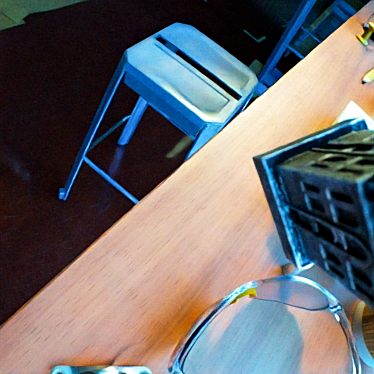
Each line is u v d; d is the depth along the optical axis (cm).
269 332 26.3
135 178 157.3
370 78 56.8
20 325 20.2
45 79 166.5
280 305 28.0
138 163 161.9
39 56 172.7
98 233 137.9
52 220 133.2
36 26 183.4
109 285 23.8
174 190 29.9
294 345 26.5
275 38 276.7
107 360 21.2
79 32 193.1
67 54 180.6
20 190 134.0
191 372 22.7
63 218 135.4
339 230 7.5
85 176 148.4
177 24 98.0
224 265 28.0
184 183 30.6
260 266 29.2
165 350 22.9
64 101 164.1
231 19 265.3
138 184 156.3
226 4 276.9
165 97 82.7
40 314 21.1
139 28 214.9
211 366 23.4
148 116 178.8
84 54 185.2
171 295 25.1
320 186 7.9
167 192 29.5
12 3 179.7
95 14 207.1
